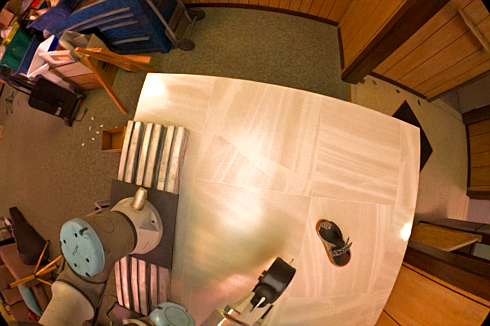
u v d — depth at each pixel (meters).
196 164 0.449
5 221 1.104
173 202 0.397
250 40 1.383
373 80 1.361
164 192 0.398
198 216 0.440
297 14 1.382
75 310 0.151
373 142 0.453
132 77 1.364
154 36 1.132
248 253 0.434
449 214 1.271
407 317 0.366
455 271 0.253
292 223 0.439
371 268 0.427
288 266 0.313
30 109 1.364
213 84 0.463
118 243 0.249
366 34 0.931
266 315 0.266
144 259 0.386
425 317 0.284
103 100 1.352
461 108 1.330
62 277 0.181
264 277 0.288
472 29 0.265
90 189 1.297
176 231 0.437
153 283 0.387
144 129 0.439
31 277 0.652
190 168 0.448
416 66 0.991
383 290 0.420
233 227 0.438
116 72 1.361
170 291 0.425
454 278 0.244
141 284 0.387
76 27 0.809
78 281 0.194
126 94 1.353
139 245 0.319
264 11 1.410
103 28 0.932
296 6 1.292
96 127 1.334
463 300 0.166
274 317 0.419
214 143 0.452
